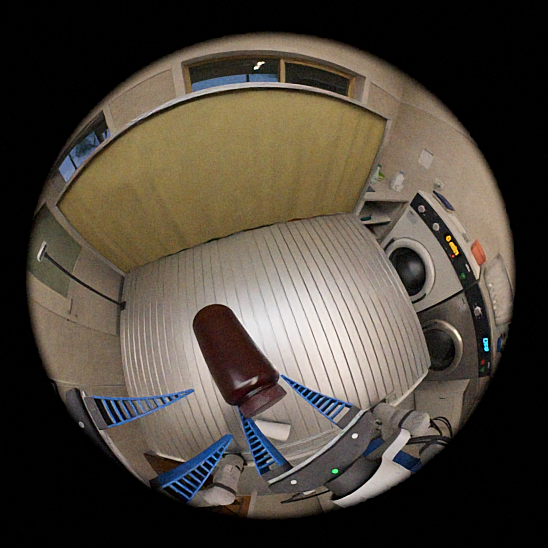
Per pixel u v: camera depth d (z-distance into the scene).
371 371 0.523
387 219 1.478
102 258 0.546
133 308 0.676
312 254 0.826
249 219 0.848
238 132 0.397
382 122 0.342
